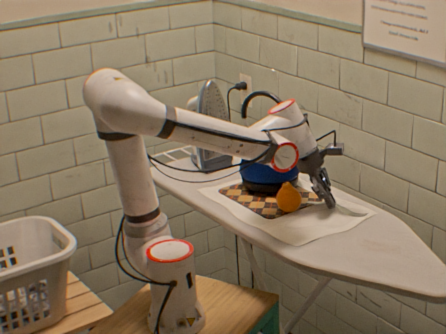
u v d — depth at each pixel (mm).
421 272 1763
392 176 2187
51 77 2325
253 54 2533
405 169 2137
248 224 1982
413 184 2131
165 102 2648
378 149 2199
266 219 2009
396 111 2097
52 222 2353
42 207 2459
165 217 1899
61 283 2235
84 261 2642
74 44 2340
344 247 1872
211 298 2001
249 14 2485
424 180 2092
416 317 2287
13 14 2175
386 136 2157
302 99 2402
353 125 2252
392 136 2138
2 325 2146
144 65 2539
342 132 2300
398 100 2078
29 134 2340
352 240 1906
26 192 2401
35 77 2289
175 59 2614
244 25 2524
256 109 2614
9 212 2382
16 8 2175
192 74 2684
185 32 2603
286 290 2809
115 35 2426
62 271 2217
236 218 2013
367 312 2468
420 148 2068
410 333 2331
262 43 2477
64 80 2360
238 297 2008
